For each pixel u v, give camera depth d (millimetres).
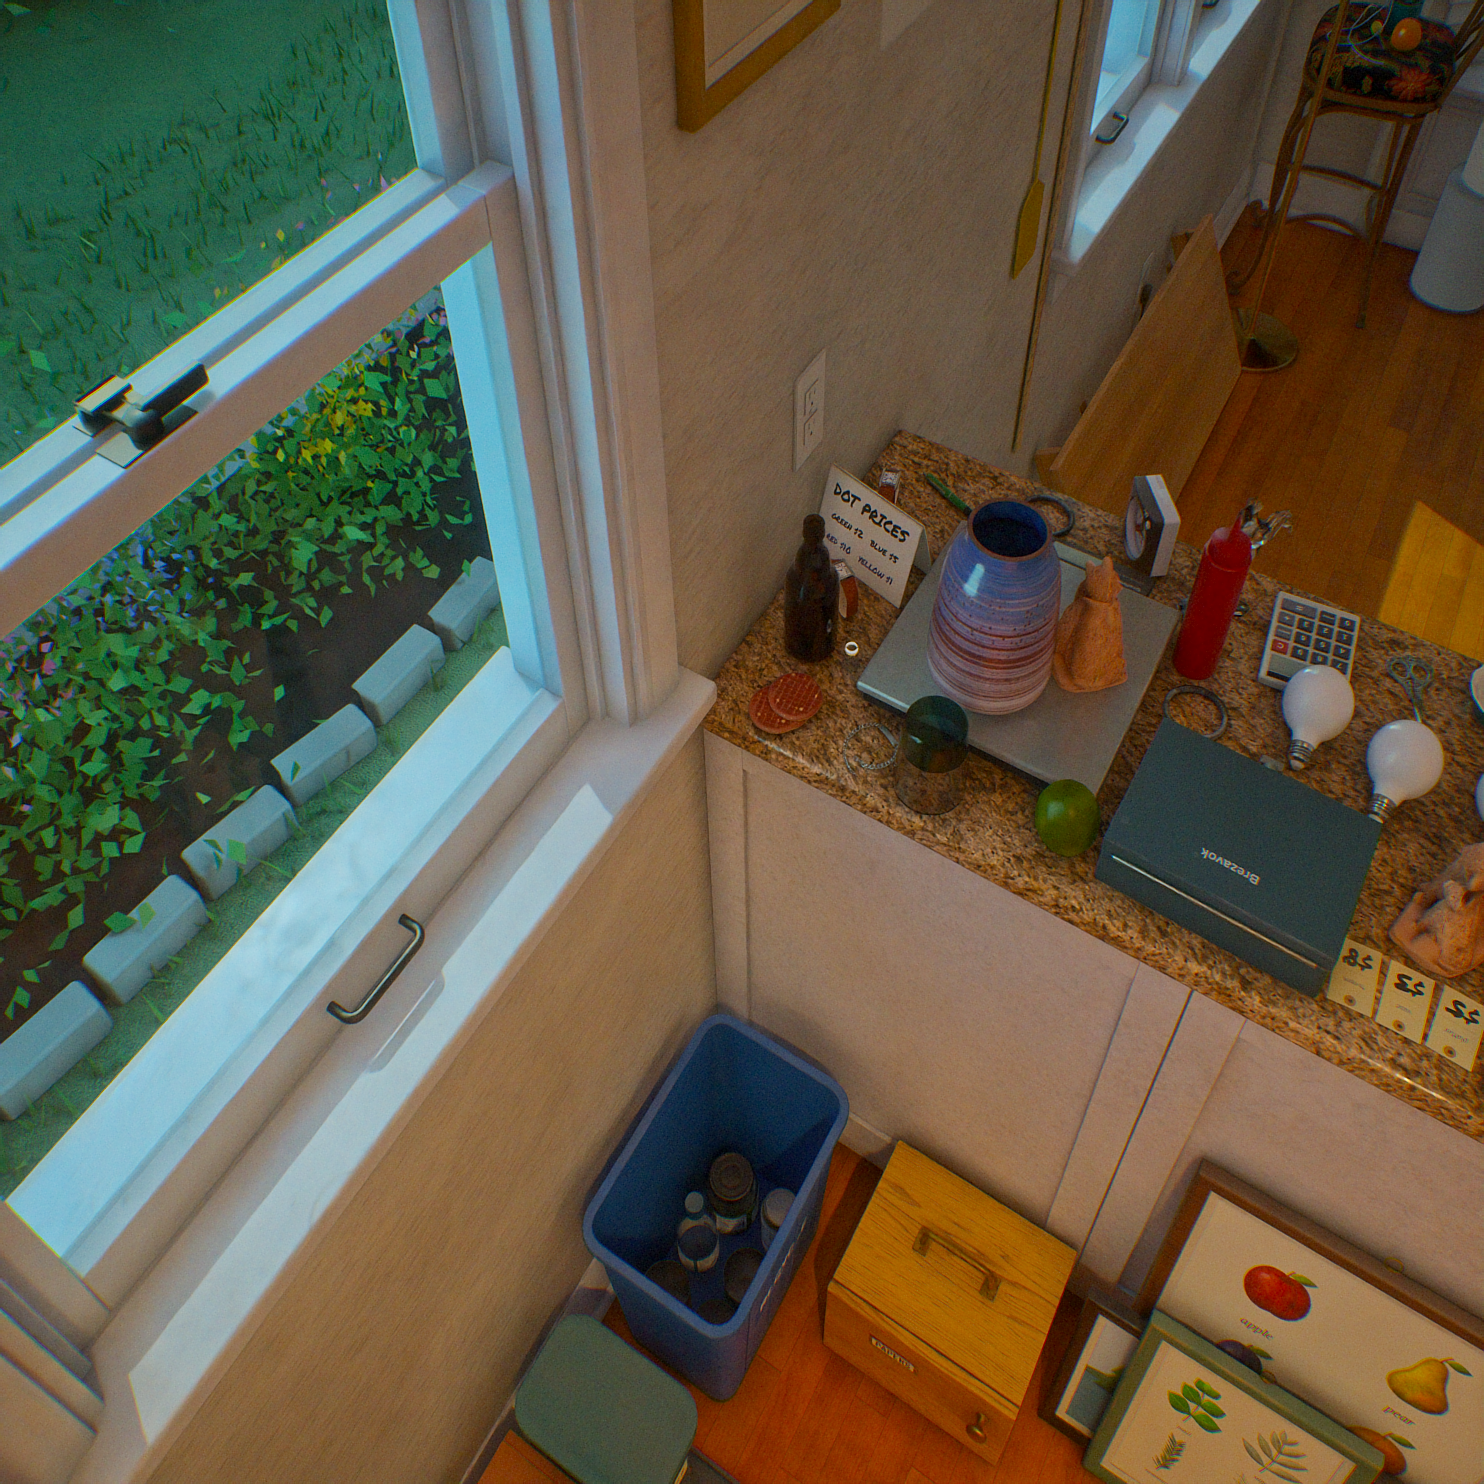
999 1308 1782
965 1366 1736
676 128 1086
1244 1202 1501
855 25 1312
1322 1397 1594
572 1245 1820
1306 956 1252
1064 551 1655
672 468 1288
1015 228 2037
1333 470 3217
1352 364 3491
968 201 1798
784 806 1605
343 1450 1387
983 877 1412
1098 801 1437
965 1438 1844
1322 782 1451
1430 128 3634
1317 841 1318
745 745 1517
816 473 1640
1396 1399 1528
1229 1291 1598
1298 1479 1624
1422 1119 1282
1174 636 1593
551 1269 1776
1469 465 3225
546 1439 1647
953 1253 1792
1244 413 3362
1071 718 1458
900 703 1476
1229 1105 1458
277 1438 1247
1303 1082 1363
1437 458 3243
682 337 1216
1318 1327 1544
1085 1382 1806
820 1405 1905
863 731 1502
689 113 1072
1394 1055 1246
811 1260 2035
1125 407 2844
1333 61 3232
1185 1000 1379
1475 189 3440
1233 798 1353
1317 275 3761
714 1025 1883
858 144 1415
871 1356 1861
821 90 1294
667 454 1269
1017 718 1459
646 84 1026
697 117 1073
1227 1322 1625
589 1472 1623
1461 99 3557
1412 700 1521
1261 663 1548
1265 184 3961
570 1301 1885
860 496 1622
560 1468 1671
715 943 1912
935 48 1513
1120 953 1393
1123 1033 1476
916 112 1528
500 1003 1356
